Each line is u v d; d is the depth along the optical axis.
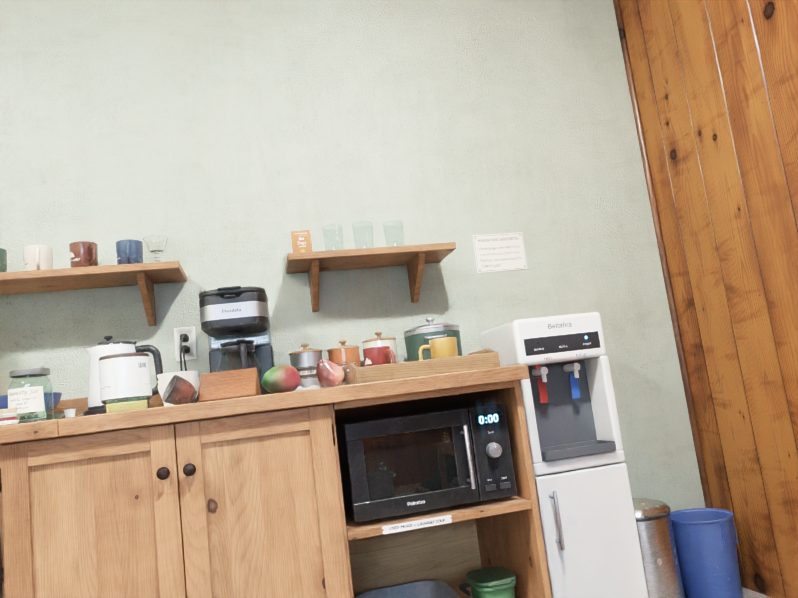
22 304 2.084
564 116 2.652
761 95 2.083
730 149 2.235
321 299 2.302
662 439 2.508
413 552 2.214
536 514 1.773
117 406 1.583
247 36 2.405
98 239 2.169
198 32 2.366
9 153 2.151
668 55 2.507
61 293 2.115
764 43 2.053
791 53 1.958
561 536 1.894
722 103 2.252
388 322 2.343
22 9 2.239
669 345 2.584
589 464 1.997
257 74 2.389
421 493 1.748
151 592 1.523
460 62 2.588
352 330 2.309
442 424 1.792
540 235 2.537
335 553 1.620
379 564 2.182
